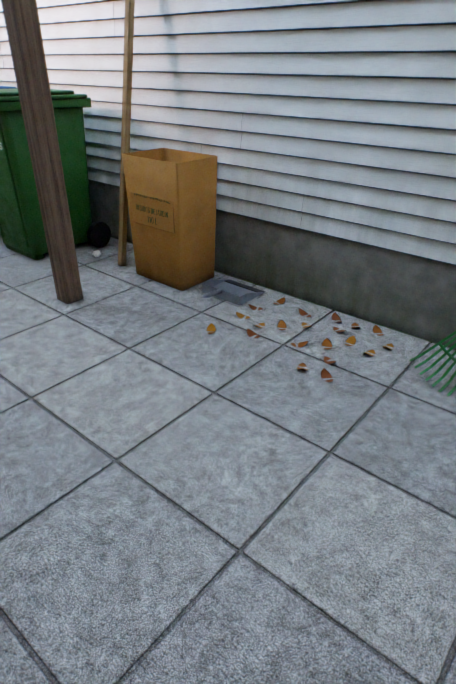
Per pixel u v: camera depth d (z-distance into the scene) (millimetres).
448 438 1455
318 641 935
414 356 1870
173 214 2199
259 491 1264
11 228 2744
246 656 910
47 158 1925
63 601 999
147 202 2280
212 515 1195
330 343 1940
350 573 1062
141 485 1278
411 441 1442
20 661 897
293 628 956
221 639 936
